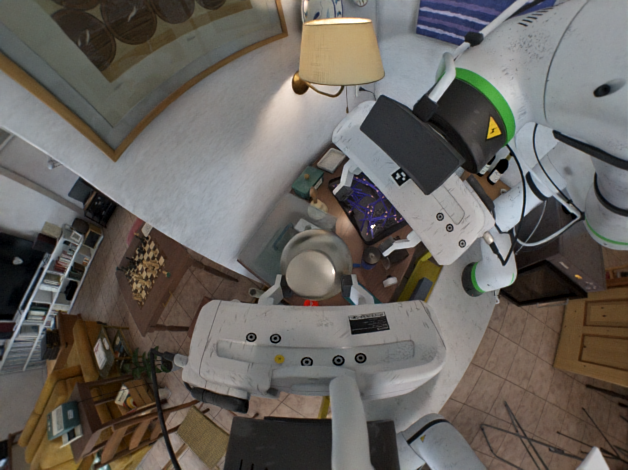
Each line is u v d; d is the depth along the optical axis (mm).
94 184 212
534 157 614
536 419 573
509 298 1001
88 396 556
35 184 1072
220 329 129
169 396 1143
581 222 484
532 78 61
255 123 531
